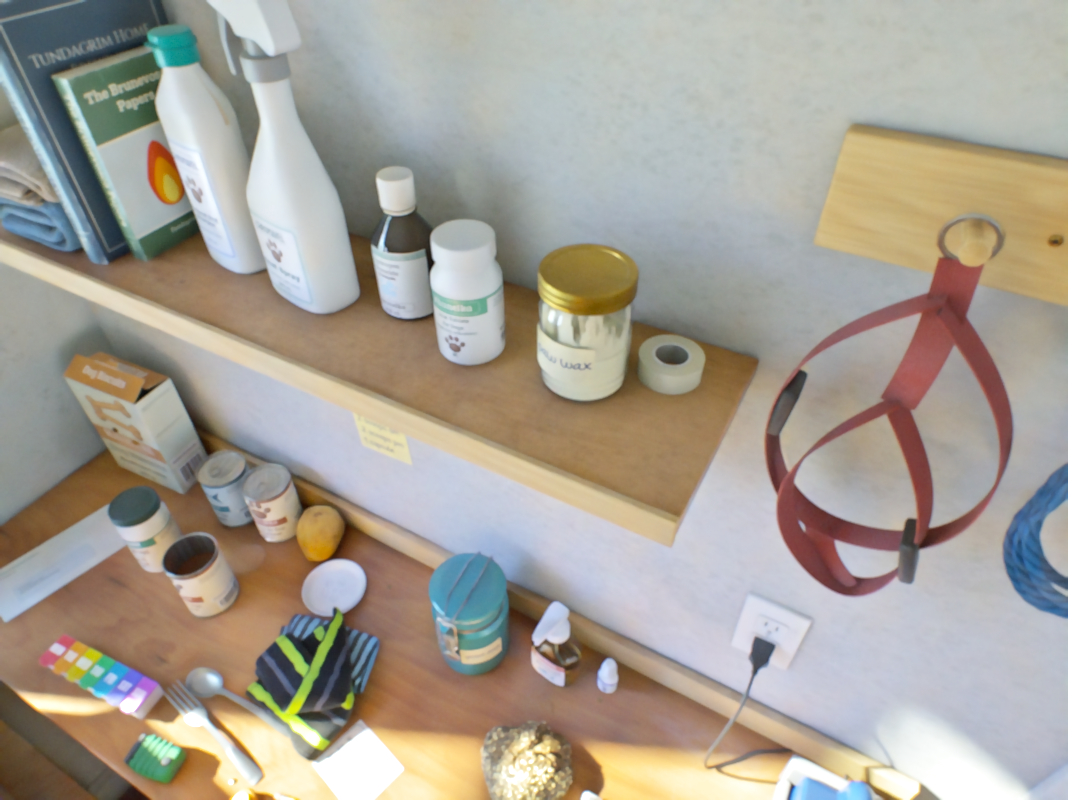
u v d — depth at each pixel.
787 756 0.894
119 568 1.108
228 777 0.879
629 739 0.910
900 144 0.415
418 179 0.645
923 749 0.788
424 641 1.013
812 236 0.494
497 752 0.869
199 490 1.225
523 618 1.039
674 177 0.519
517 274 0.656
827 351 0.543
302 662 0.954
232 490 1.111
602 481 0.481
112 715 0.937
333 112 0.647
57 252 0.709
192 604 1.019
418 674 0.976
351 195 0.703
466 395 0.546
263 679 0.948
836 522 0.604
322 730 0.905
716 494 0.703
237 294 0.651
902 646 0.703
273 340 0.599
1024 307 0.453
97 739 0.914
